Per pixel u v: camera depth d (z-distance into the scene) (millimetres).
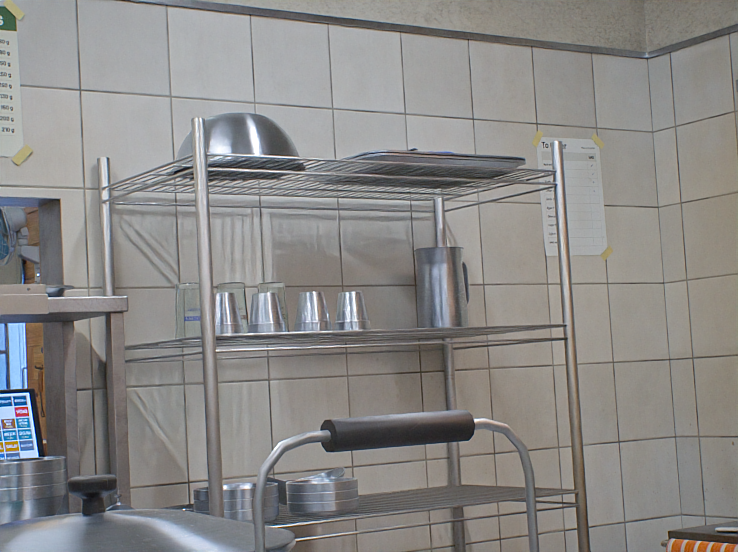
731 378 3509
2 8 2767
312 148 3134
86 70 2853
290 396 3040
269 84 3089
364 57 3237
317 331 2571
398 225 3243
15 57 2772
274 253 3054
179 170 2741
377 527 3130
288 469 3020
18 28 2783
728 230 3516
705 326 3579
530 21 3538
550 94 3543
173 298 2910
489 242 3387
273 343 2886
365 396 3147
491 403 3342
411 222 3265
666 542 2797
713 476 3559
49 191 2784
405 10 3324
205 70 3004
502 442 3348
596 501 3493
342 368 3121
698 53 3598
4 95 2751
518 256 3433
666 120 3690
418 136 3301
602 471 3514
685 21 3643
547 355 3452
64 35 2835
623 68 3693
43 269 2870
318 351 3091
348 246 3162
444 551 3224
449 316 3029
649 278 3670
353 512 2663
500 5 3488
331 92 3177
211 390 2434
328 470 3075
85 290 2805
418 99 3311
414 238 3265
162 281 2900
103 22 2885
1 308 2385
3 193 2732
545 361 3447
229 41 3044
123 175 2875
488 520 3302
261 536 701
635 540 3551
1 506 2438
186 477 2886
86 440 2775
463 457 3280
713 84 3556
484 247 3377
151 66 2935
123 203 2847
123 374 2518
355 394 3133
